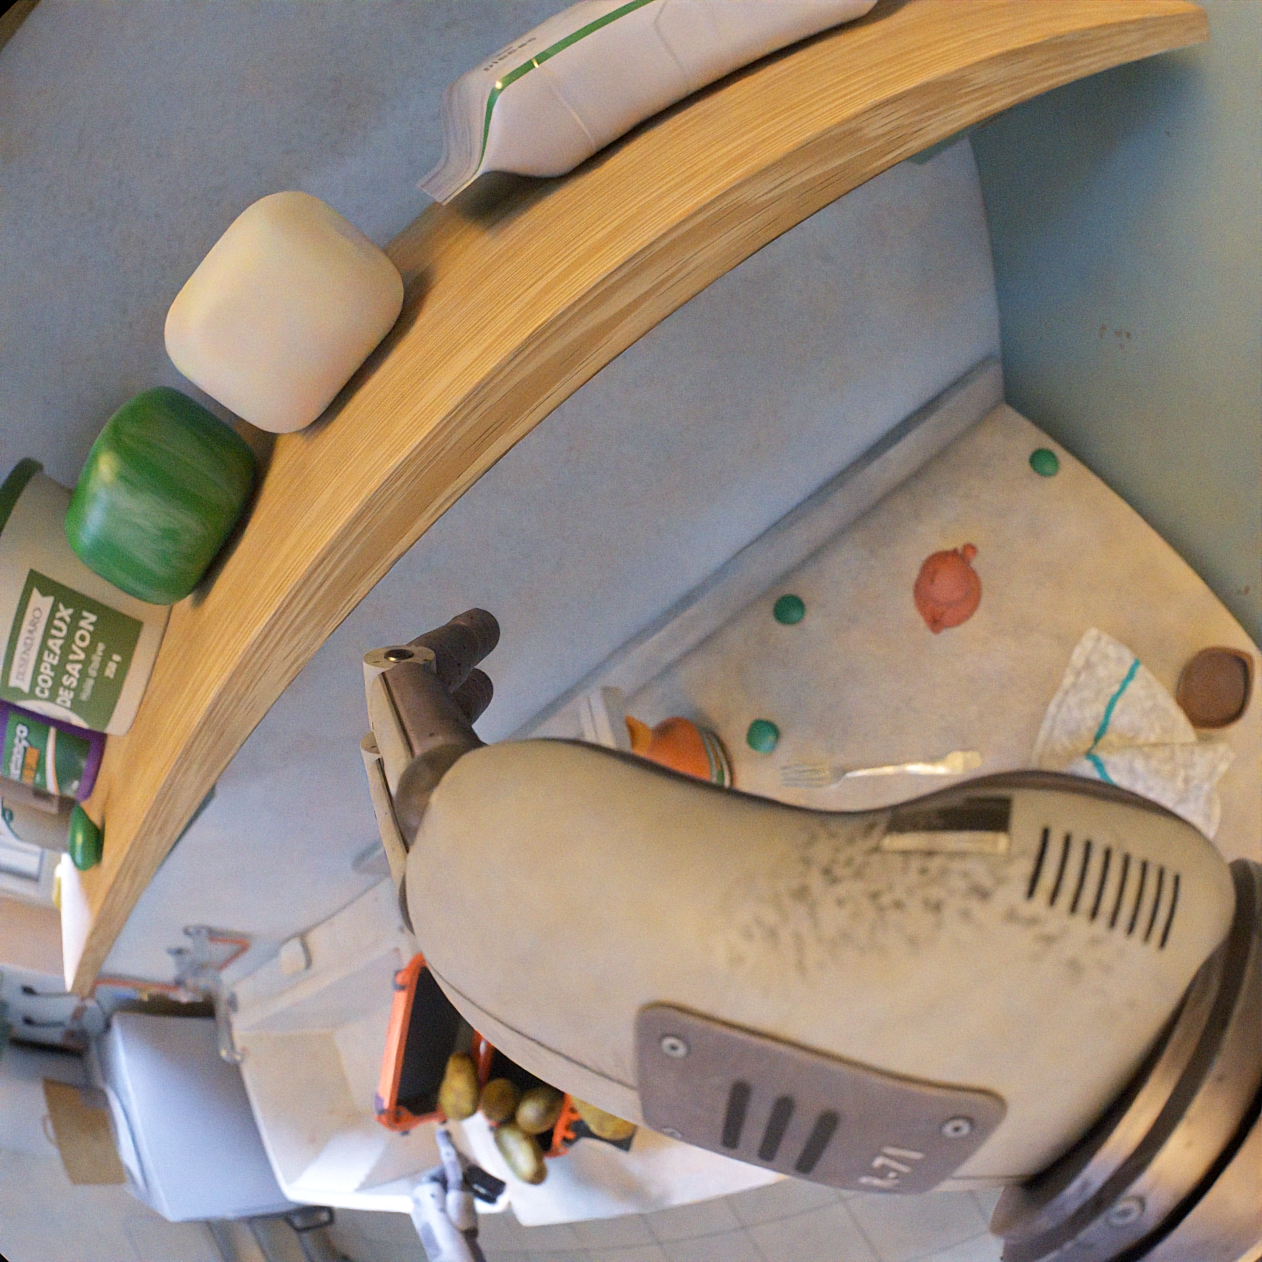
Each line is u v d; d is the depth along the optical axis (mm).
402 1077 492
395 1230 1378
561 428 409
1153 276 254
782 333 420
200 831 555
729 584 613
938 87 90
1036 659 476
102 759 250
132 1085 643
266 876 696
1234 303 194
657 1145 469
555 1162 507
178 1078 764
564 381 129
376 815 112
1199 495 357
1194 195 163
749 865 54
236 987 993
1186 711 364
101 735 250
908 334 468
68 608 165
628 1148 476
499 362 118
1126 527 456
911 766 504
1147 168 182
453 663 135
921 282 424
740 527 582
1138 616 428
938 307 453
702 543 576
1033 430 543
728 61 121
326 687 493
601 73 113
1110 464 475
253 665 146
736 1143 51
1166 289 250
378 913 820
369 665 115
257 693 154
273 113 165
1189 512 385
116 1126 675
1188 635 391
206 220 190
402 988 478
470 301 141
